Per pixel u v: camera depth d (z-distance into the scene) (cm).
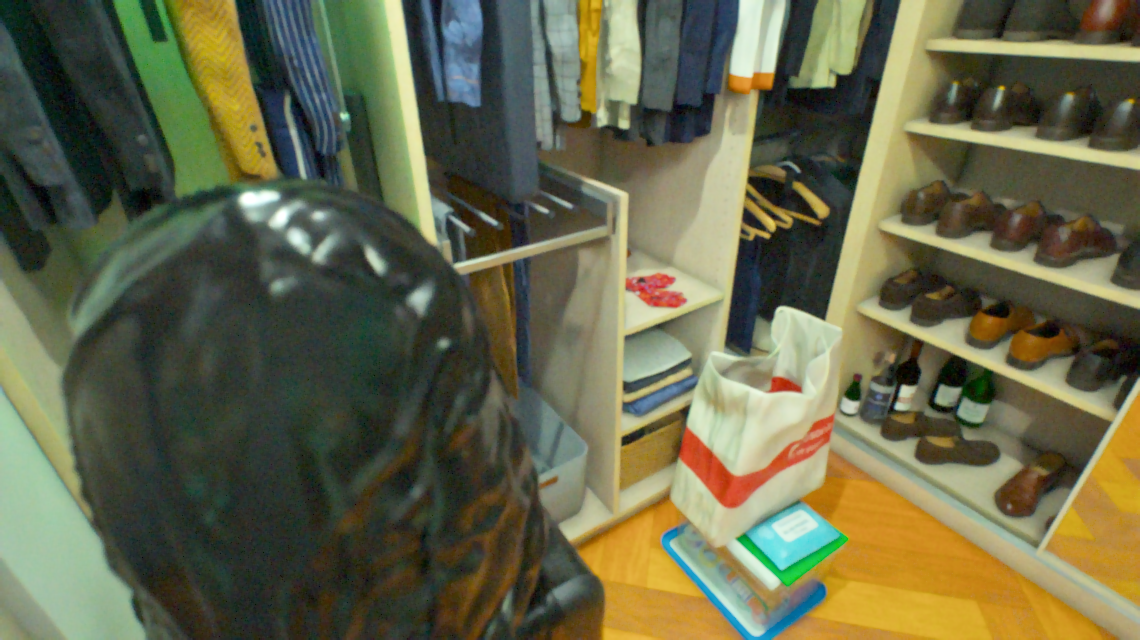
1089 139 125.5
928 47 143.6
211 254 42.9
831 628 144.8
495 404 61.1
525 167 104.4
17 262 87.0
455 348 51.6
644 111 127.4
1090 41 120.5
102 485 42.0
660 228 166.3
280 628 44.5
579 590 75.5
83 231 118.0
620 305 131.6
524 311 136.0
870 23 147.8
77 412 42.9
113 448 41.2
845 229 185.1
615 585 156.7
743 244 180.2
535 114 101.7
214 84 76.8
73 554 78.6
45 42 89.1
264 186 45.9
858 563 161.0
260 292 43.5
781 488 142.7
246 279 43.4
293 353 44.2
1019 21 128.3
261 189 45.6
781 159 230.5
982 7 134.7
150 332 40.6
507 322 131.4
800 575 133.4
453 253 125.7
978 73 163.7
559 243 115.8
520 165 103.6
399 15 81.6
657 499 181.7
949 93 145.2
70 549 78.3
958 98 144.9
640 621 147.6
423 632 52.3
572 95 105.4
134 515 41.9
